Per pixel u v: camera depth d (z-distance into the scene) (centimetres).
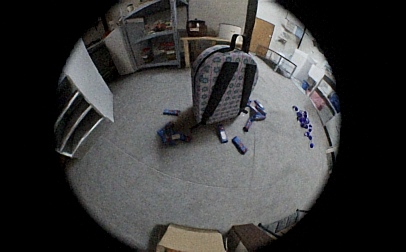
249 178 35.9
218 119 51.9
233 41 18.2
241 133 50.8
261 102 65.7
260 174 36.0
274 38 121.4
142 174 37.6
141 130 52.6
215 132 51.7
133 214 21.4
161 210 26.8
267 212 20.3
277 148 43.0
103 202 18.6
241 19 46.8
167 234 12.4
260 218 19.2
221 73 24.5
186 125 54.4
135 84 84.8
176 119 56.8
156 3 25.4
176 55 80.2
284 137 46.6
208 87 29.8
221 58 21.3
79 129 35.8
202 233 15.5
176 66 101.0
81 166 27.0
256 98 68.1
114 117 59.2
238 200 29.6
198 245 8.7
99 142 44.9
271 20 73.2
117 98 74.1
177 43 66.7
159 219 23.1
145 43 90.2
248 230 13.4
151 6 28.4
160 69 99.7
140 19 52.7
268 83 86.6
